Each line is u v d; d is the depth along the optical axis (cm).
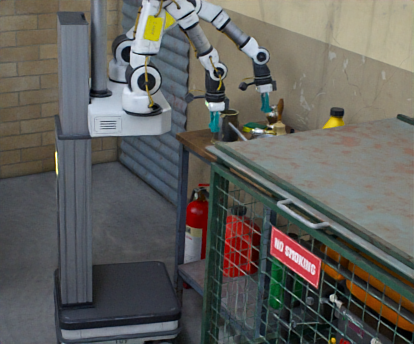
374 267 166.2
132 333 276.6
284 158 212.9
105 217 402.5
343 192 192.9
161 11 231.3
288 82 313.2
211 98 247.8
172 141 407.2
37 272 346.3
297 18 301.6
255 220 351.2
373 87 271.1
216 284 233.4
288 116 316.9
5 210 403.6
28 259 356.8
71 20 241.5
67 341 270.1
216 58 242.8
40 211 404.9
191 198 337.9
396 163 214.2
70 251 266.8
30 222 392.3
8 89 424.4
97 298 282.5
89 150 254.0
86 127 252.1
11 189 428.9
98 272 300.1
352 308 212.8
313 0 291.5
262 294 263.3
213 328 239.5
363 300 213.8
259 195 199.6
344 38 280.0
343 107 286.5
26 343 296.1
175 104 396.8
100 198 424.3
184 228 310.6
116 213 407.7
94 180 447.2
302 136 231.0
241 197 358.4
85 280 272.7
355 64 277.2
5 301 322.7
